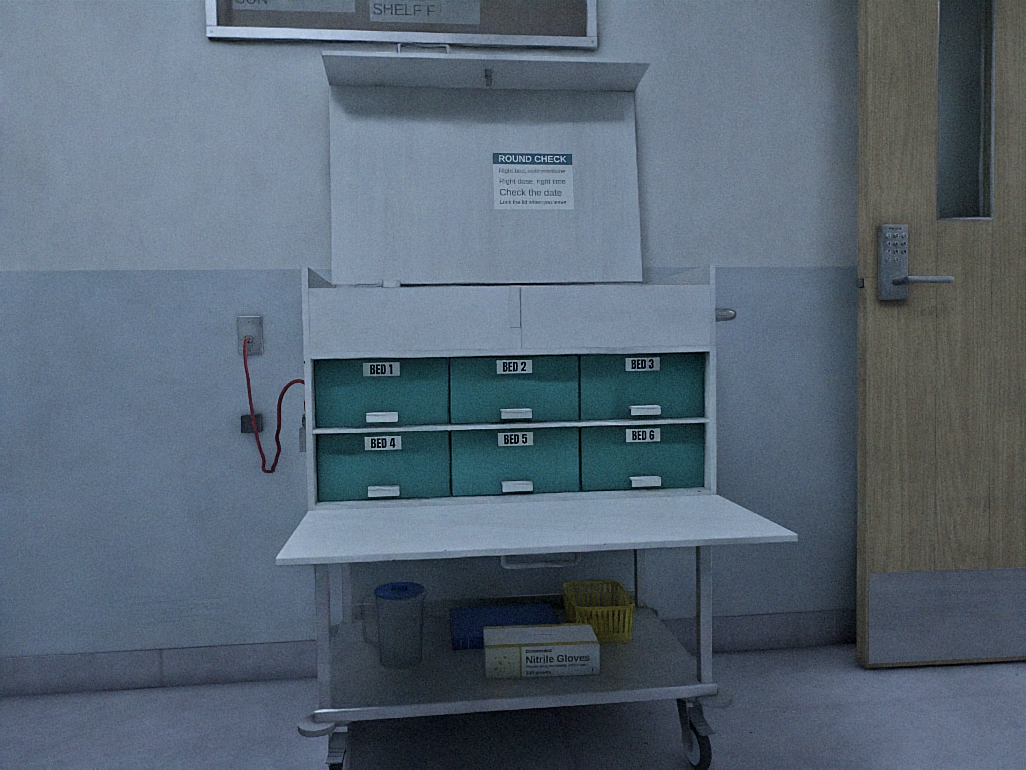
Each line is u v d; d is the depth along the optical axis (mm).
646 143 2072
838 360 2158
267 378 1986
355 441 1472
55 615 1952
